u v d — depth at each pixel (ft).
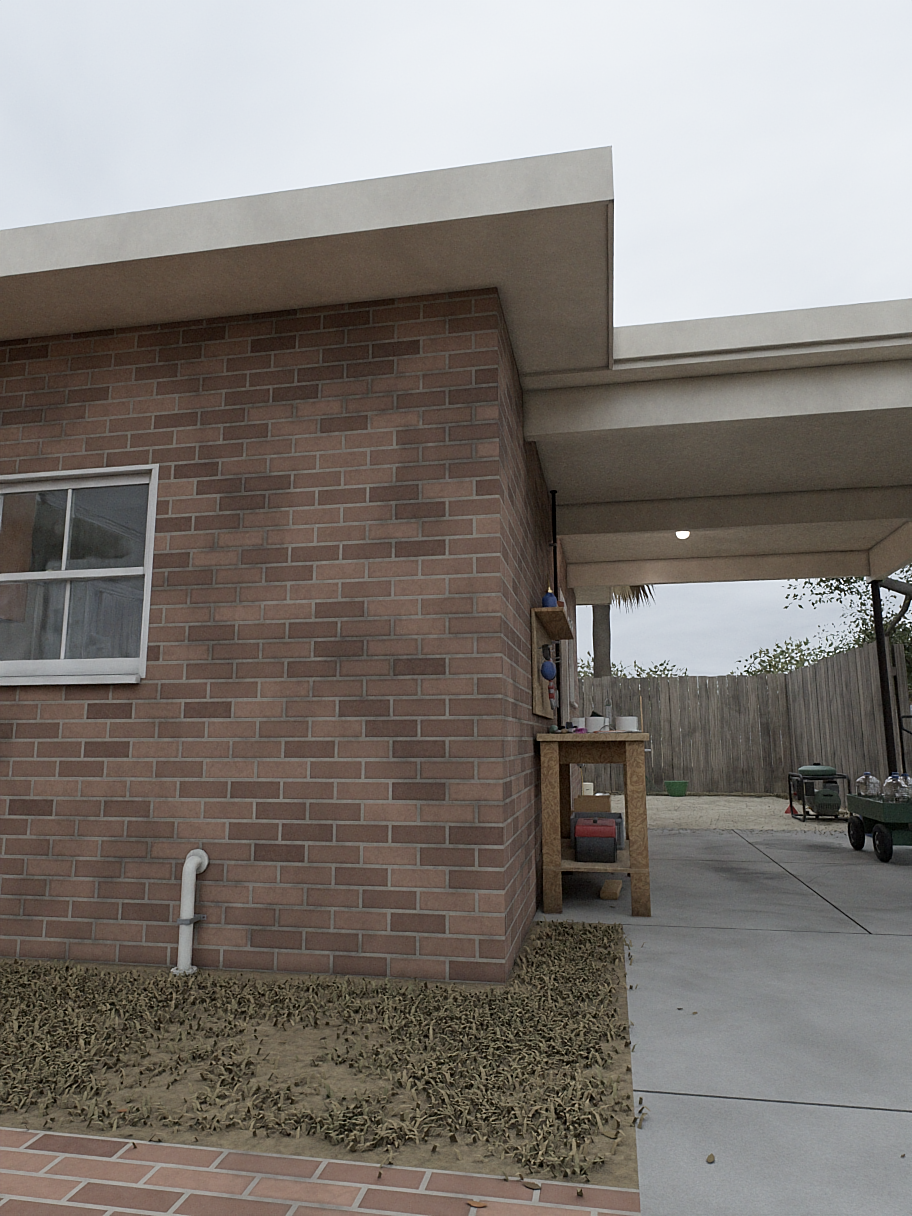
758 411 12.521
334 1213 4.602
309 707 9.869
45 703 10.565
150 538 10.689
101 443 11.087
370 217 9.144
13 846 10.301
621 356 12.461
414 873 9.286
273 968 9.406
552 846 12.673
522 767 11.354
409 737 9.569
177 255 9.585
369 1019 7.795
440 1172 5.034
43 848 10.218
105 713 10.376
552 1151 5.286
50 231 9.977
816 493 18.681
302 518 10.320
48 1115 5.818
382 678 9.756
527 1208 4.644
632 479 17.857
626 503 19.487
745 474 17.545
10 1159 5.208
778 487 18.460
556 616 13.838
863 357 12.175
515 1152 5.275
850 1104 5.950
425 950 9.116
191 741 10.086
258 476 10.543
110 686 10.428
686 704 39.887
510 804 9.888
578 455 16.336
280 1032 7.456
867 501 18.436
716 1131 5.548
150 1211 4.627
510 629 10.521
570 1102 5.976
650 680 40.405
